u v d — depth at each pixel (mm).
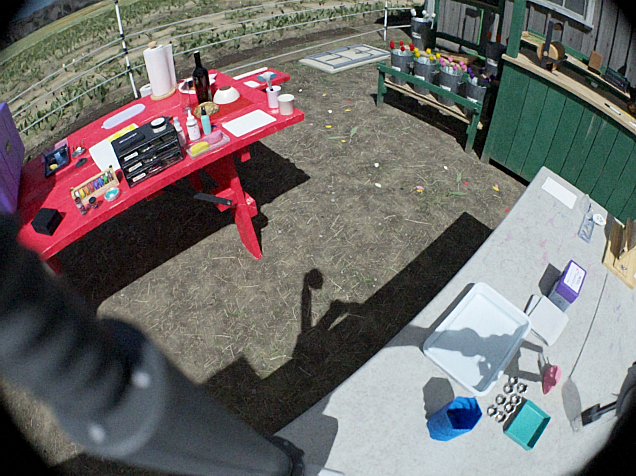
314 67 3791
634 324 600
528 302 718
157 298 1596
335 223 1962
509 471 429
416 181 2226
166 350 1389
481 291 729
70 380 54
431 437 516
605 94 1565
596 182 1645
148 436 70
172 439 83
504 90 1934
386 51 4230
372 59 3935
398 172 2296
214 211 2053
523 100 1853
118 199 1030
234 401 1236
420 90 2624
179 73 3803
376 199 2102
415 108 3014
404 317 1519
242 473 170
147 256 1796
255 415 1195
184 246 1852
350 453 509
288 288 1653
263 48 4320
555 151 1826
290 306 1580
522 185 2205
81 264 1733
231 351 1404
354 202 2085
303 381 1311
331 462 497
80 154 1259
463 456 477
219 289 1647
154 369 85
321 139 2606
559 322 640
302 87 3365
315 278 1694
